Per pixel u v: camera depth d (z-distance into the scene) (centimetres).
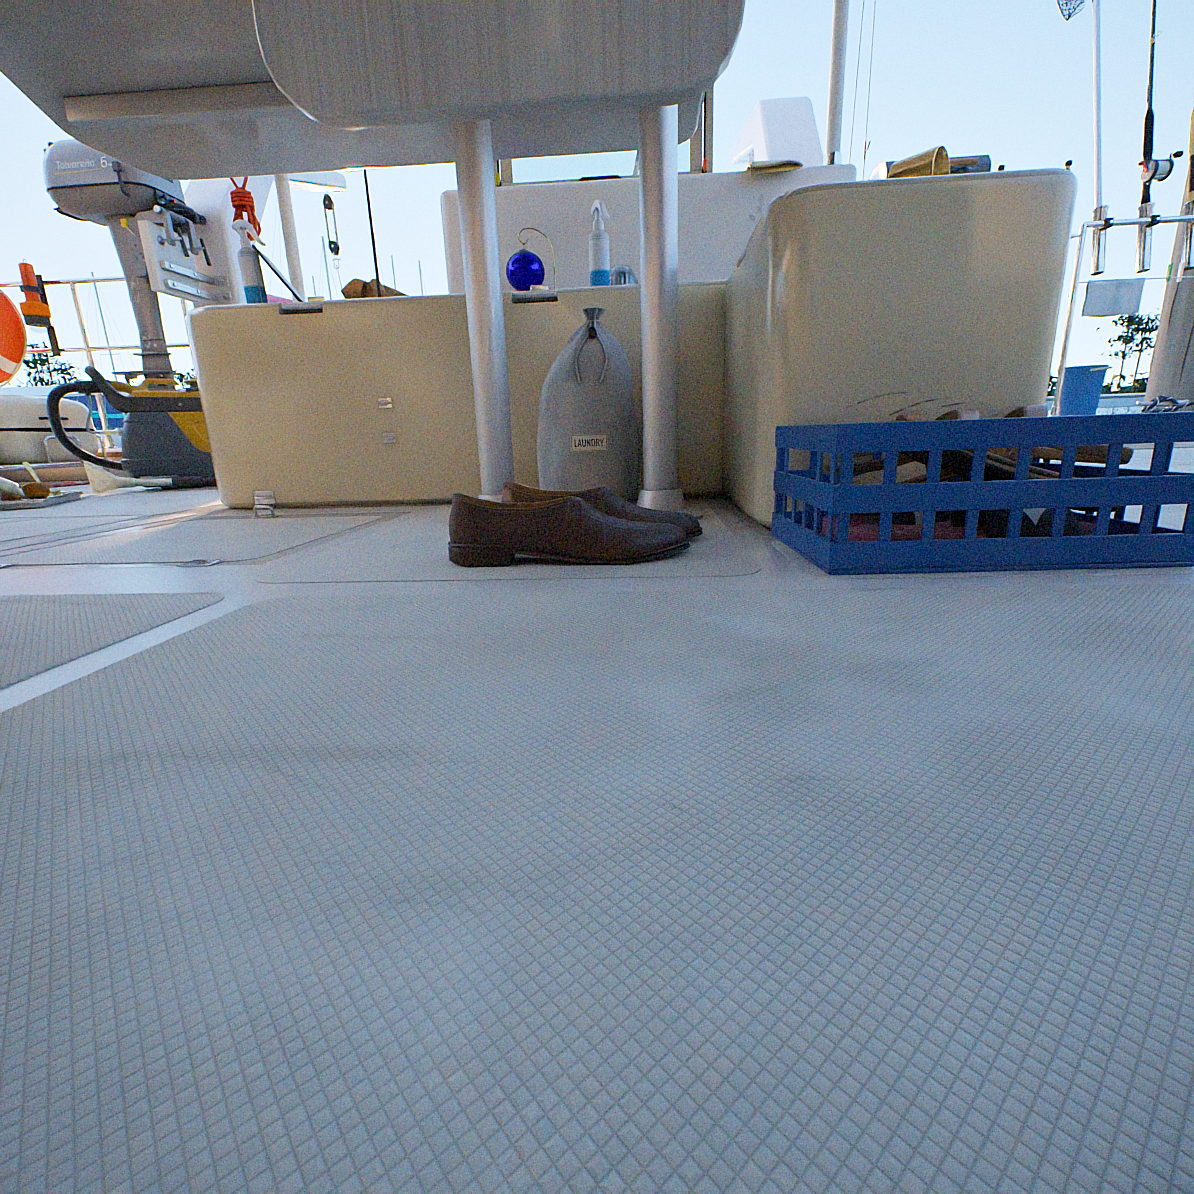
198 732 32.8
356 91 52.2
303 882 21.4
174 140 111.9
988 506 60.1
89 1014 16.7
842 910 19.4
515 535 71.1
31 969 18.2
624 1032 15.7
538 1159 13.0
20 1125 14.0
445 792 26.5
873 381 82.3
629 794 25.9
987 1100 13.8
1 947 19.1
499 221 165.3
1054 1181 12.4
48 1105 14.4
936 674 37.1
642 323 99.9
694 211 161.5
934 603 51.6
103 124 98.9
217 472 146.2
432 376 134.4
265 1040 15.8
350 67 51.8
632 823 24.0
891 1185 12.4
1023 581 58.3
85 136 109.6
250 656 44.3
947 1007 16.1
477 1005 16.5
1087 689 34.4
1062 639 42.3
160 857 22.9
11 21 79.9
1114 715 31.4
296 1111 14.1
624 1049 15.2
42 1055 15.6
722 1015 16.0
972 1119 13.5
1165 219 251.8
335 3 50.7
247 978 17.6
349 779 27.8
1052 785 25.6
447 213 165.8
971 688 35.1
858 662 39.4
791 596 55.2
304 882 21.4
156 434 212.8
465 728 32.3
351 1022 16.2
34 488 163.9
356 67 51.8
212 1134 13.7
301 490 143.0
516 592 60.5
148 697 37.7
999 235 77.0
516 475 138.6
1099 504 59.7
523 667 40.5
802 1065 14.7
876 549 61.5
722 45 49.6
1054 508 60.1
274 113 97.0
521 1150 13.2
